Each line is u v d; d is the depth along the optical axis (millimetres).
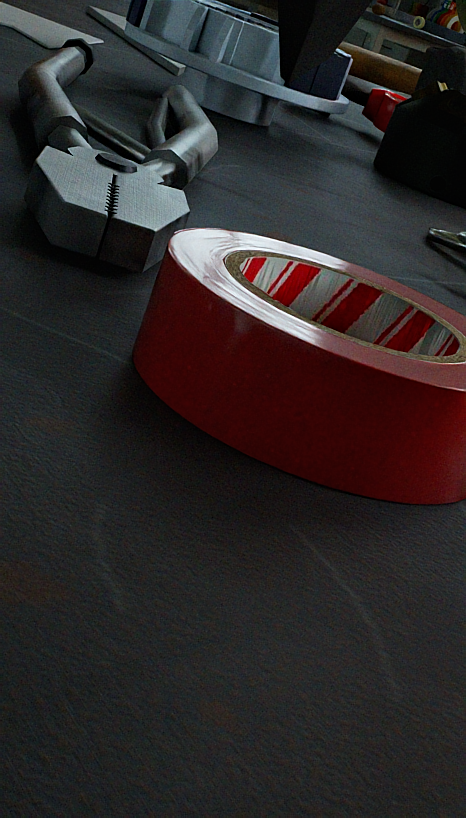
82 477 147
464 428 174
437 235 383
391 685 128
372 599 144
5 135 314
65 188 232
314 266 210
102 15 677
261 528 152
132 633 120
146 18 477
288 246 217
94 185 243
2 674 106
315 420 167
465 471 180
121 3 854
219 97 493
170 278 181
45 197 234
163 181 272
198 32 466
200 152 327
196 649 121
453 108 485
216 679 117
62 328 194
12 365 172
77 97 410
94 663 113
